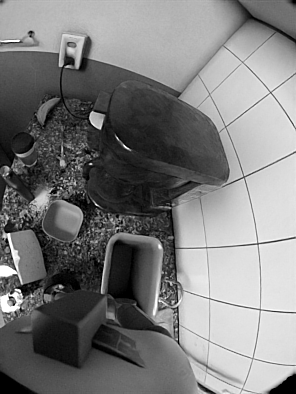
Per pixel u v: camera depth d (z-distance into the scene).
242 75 0.270
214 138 0.251
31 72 0.338
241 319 0.212
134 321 0.062
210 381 0.176
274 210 0.214
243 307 0.221
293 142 0.180
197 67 0.413
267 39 0.171
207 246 0.360
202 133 0.234
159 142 0.174
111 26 0.265
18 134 0.269
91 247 0.371
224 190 0.335
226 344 0.212
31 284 0.258
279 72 0.177
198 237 0.397
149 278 0.304
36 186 0.349
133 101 0.180
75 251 0.347
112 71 0.424
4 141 0.636
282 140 0.201
